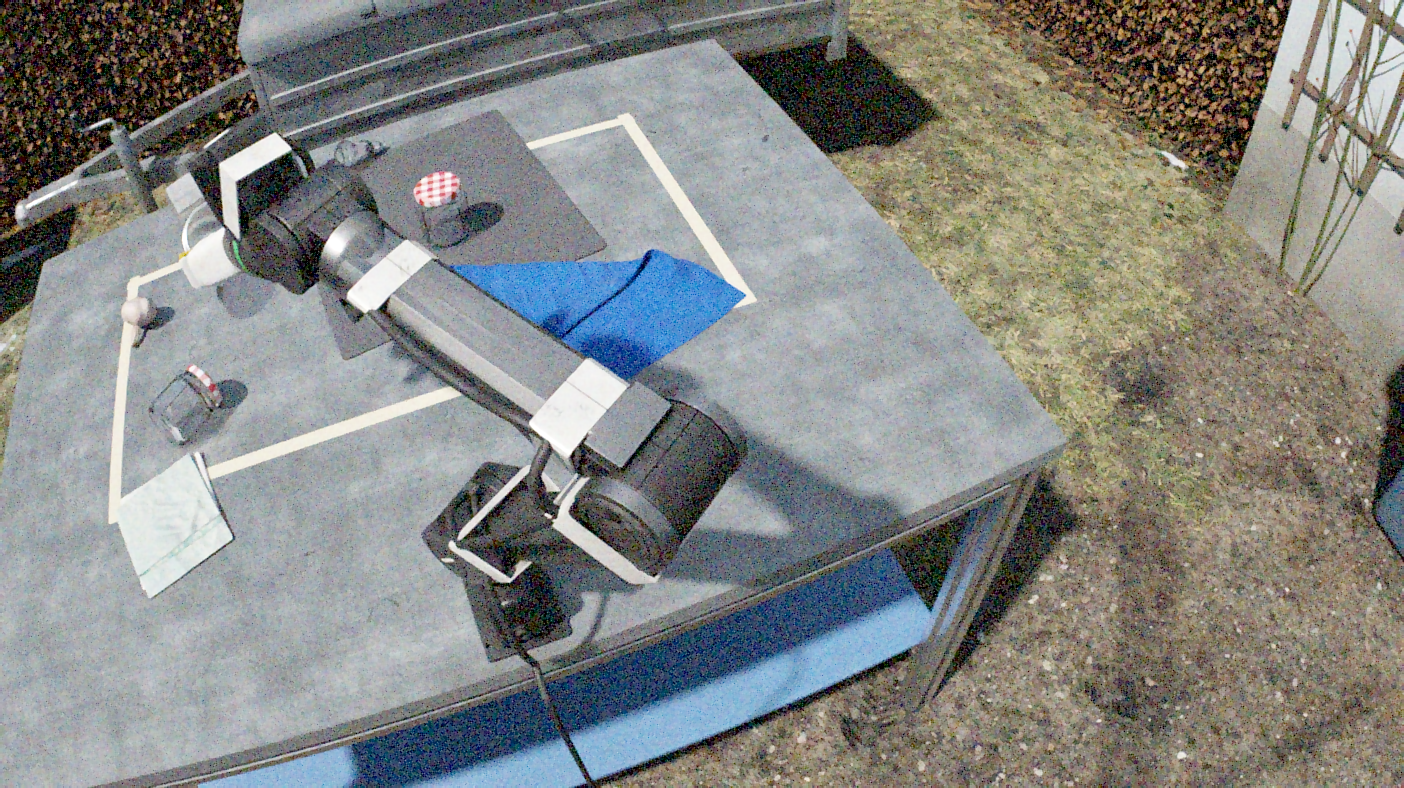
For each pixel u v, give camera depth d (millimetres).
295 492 879
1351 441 1845
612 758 1222
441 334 481
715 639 1354
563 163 1254
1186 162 2622
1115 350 2065
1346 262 2025
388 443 924
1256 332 2104
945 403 951
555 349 488
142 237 1194
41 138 2460
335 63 1678
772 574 824
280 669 740
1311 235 2131
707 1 1952
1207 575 1636
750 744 1462
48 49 2361
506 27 1792
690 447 472
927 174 2535
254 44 1536
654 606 798
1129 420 1919
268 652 752
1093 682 1503
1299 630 1523
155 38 2639
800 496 876
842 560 893
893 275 1086
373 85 1755
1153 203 2468
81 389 979
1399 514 1574
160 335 1044
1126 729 1431
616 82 1405
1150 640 1551
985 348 1004
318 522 854
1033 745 1430
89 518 843
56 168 2641
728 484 887
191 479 876
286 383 983
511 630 667
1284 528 1695
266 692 723
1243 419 1908
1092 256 2298
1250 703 1431
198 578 801
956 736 1455
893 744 1452
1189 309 2149
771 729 1480
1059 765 1399
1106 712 1459
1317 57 1891
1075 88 2905
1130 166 2595
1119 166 2586
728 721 1262
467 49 1796
